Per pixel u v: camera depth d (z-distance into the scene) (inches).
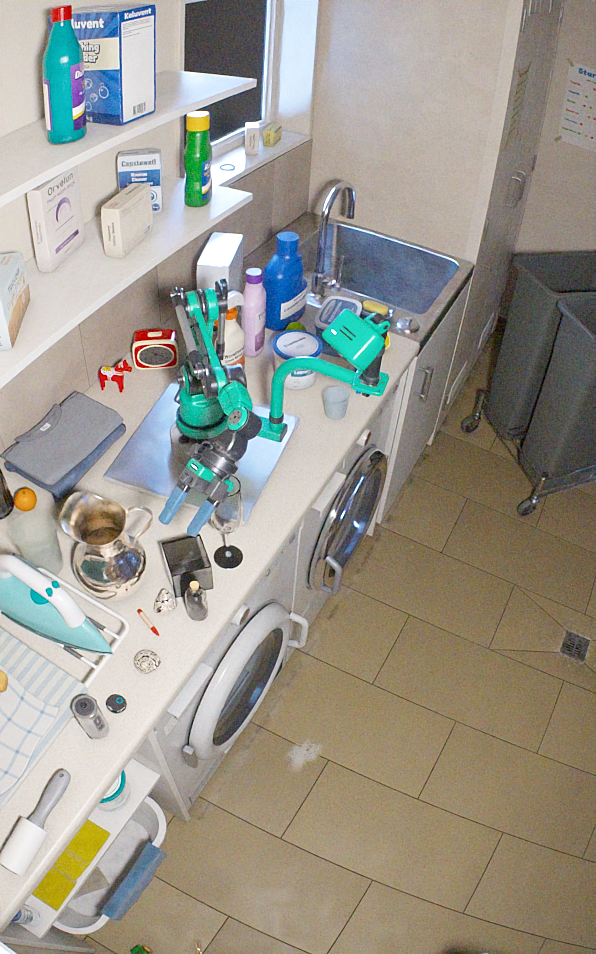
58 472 54.73
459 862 67.44
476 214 81.87
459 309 88.79
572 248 116.19
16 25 35.90
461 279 83.44
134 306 66.98
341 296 71.92
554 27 82.36
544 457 97.96
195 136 52.17
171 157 61.32
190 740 57.83
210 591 51.17
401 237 89.93
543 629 90.06
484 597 93.52
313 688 83.26
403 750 77.79
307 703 81.80
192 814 70.79
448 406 115.82
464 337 102.95
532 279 87.81
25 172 35.73
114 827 51.63
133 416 63.35
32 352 42.28
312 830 70.32
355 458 73.04
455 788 74.27
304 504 57.45
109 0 42.10
